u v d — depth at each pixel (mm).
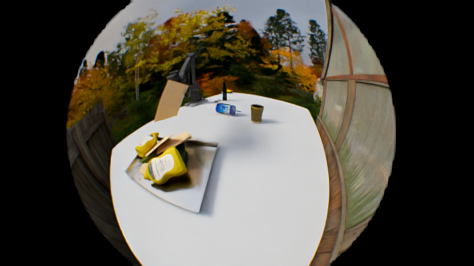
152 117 3085
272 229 141
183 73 488
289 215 168
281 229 132
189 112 851
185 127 615
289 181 281
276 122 677
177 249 59
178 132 563
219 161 384
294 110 962
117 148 349
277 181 291
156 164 250
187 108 958
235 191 273
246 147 455
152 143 387
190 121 689
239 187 285
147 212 134
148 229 76
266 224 162
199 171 336
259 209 211
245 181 305
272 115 787
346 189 125
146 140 367
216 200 243
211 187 283
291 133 552
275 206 210
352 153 186
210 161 381
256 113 604
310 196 199
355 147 165
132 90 6050
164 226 120
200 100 1064
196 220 174
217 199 247
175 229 126
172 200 215
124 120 3438
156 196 189
